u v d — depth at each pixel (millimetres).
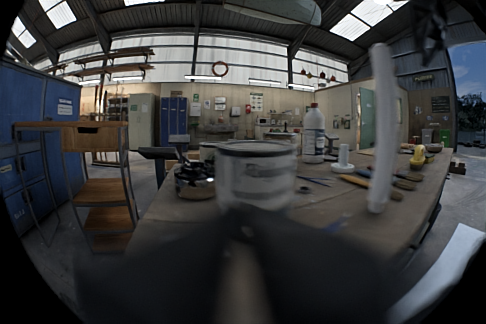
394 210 191
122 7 3208
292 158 200
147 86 4937
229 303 80
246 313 69
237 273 122
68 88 1020
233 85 5881
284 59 6746
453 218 461
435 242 414
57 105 843
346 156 473
